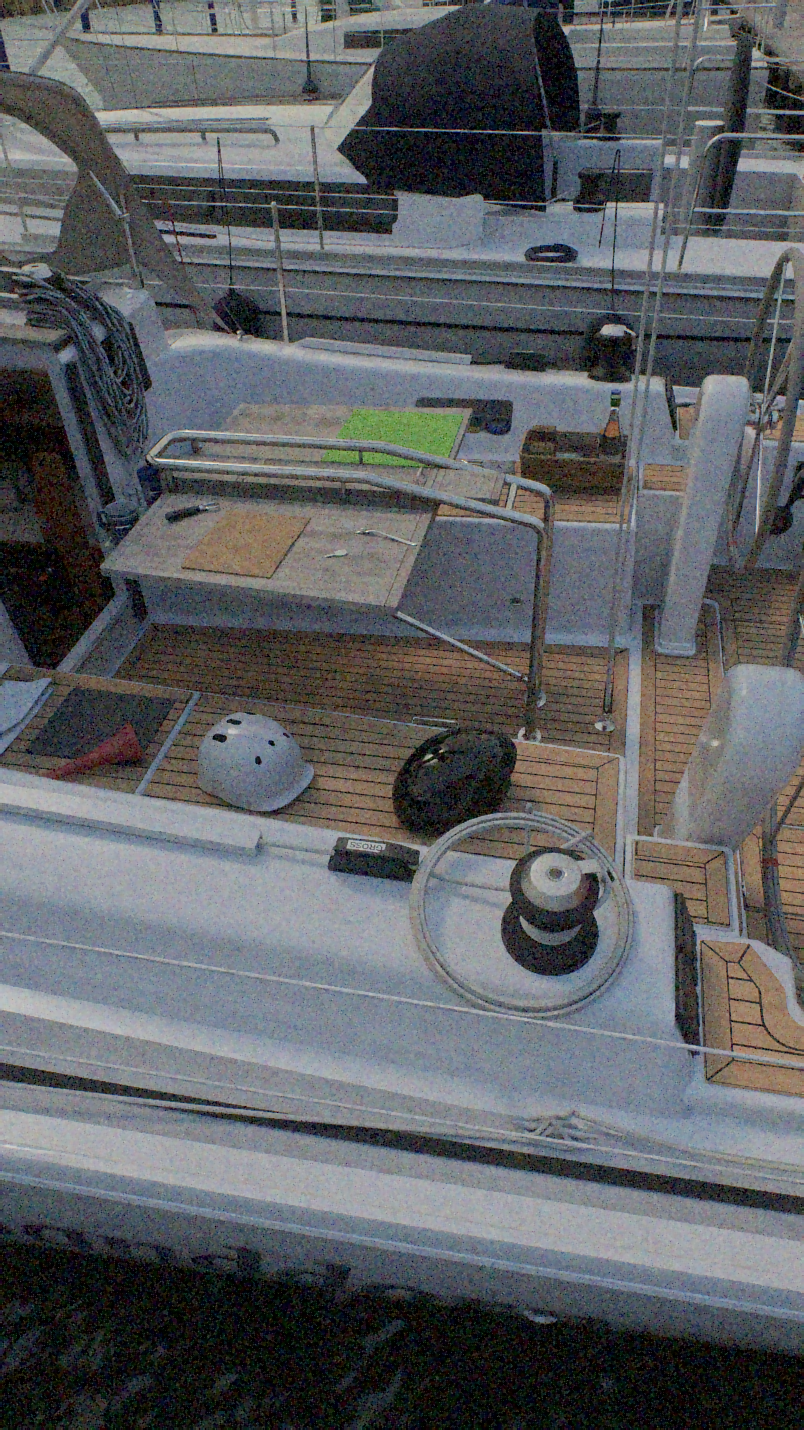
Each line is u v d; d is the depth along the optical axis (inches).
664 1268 49.80
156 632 125.57
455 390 129.51
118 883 61.66
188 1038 61.31
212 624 127.09
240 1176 54.88
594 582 118.70
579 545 116.59
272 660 119.97
